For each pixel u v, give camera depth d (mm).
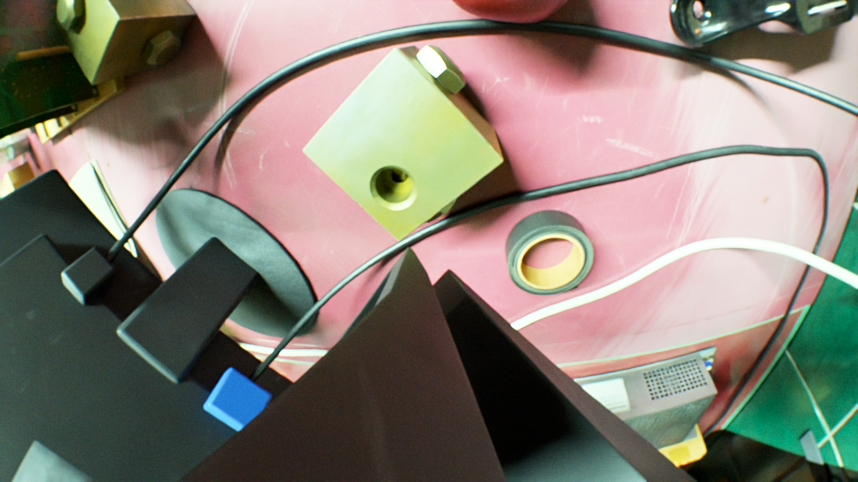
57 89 161
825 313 145
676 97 145
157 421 134
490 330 63
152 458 118
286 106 196
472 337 66
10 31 111
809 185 132
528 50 156
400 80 128
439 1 154
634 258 195
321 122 197
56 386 104
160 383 150
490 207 195
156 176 247
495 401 53
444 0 153
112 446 107
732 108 136
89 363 126
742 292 185
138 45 154
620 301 212
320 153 149
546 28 144
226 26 179
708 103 140
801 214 143
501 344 59
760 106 128
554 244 203
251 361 213
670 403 195
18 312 107
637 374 234
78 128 246
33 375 97
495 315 68
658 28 132
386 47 170
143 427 126
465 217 201
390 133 139
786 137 128
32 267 127
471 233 211
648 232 184
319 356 308
